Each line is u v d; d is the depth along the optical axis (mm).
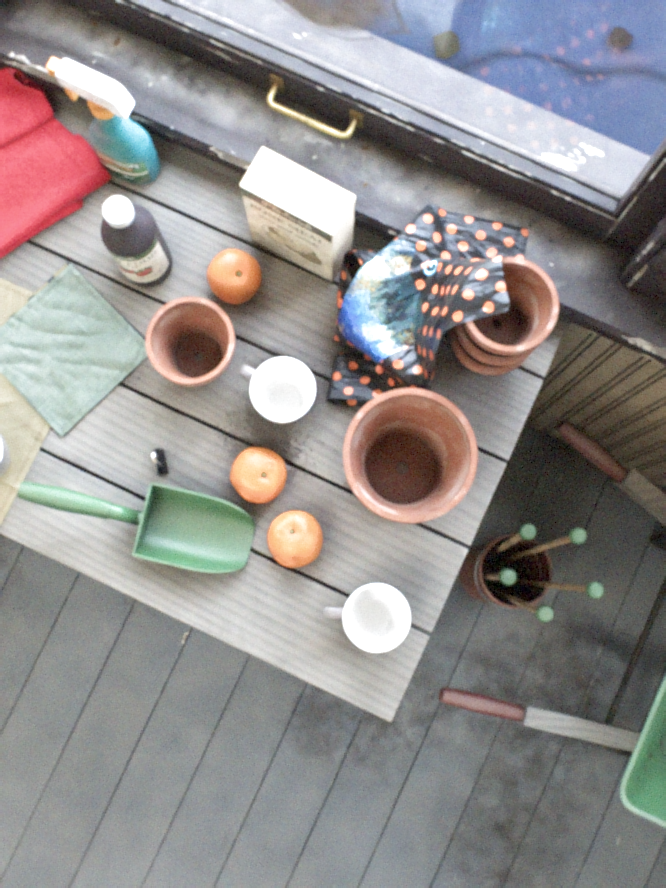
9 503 1271
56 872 2033
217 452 1281
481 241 1251
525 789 2056
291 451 1281
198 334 1294
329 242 1161
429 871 2035
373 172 1268
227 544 1262
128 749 2066
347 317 1228
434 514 1136
